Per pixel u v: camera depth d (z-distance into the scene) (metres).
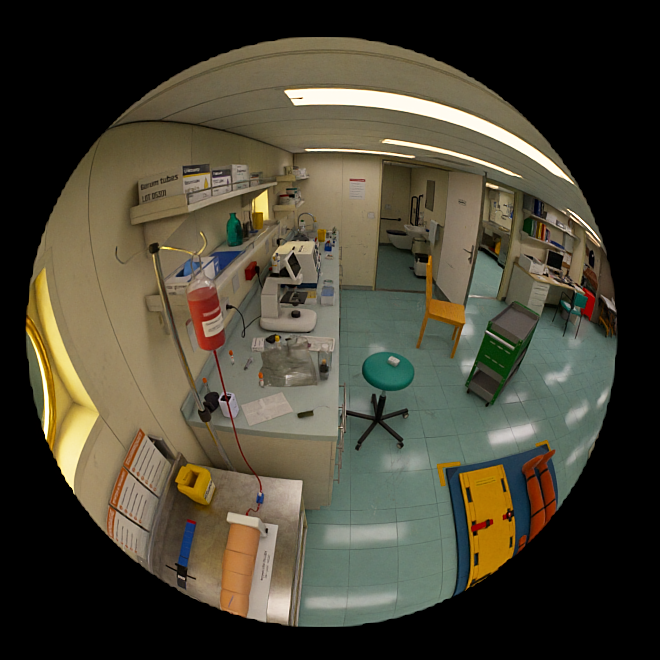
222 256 1.112
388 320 3.403
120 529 0.370
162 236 0.680
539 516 0.892
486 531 1.081
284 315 1.577
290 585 0.538
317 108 0.792
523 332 1.862
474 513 1.241
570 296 3.507
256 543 0.589
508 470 1.501
